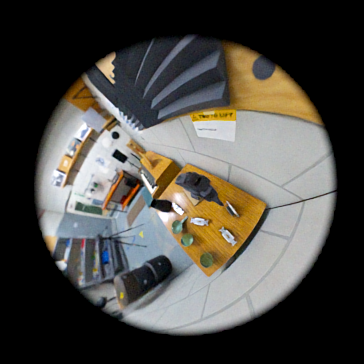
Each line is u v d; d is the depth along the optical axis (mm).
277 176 156
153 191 956
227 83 71
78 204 2575
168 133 417
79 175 1224
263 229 252
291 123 55
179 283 537
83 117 463
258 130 115
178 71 78
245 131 141
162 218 502
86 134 903
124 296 304
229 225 313
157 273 753
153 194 893
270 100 54
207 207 403
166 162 875
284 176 135
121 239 1992
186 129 289
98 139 1272
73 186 1158
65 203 1013
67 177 923
